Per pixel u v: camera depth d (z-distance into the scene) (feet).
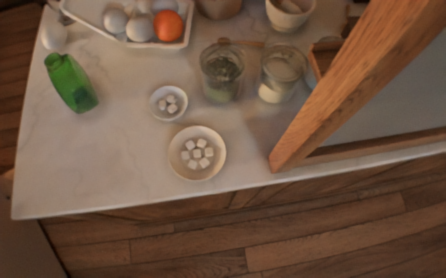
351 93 0.700
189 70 2.002
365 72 0.606
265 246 4.311
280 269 4.174
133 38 1.897
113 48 2.083
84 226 4.394
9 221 3.523
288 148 1.272
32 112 1.863
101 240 4.314
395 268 4.141
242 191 2.285
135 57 2.047
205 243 4.324
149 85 1.949
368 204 4.568
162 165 1.719
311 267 4.182
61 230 4.356
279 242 4.335
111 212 2.345
